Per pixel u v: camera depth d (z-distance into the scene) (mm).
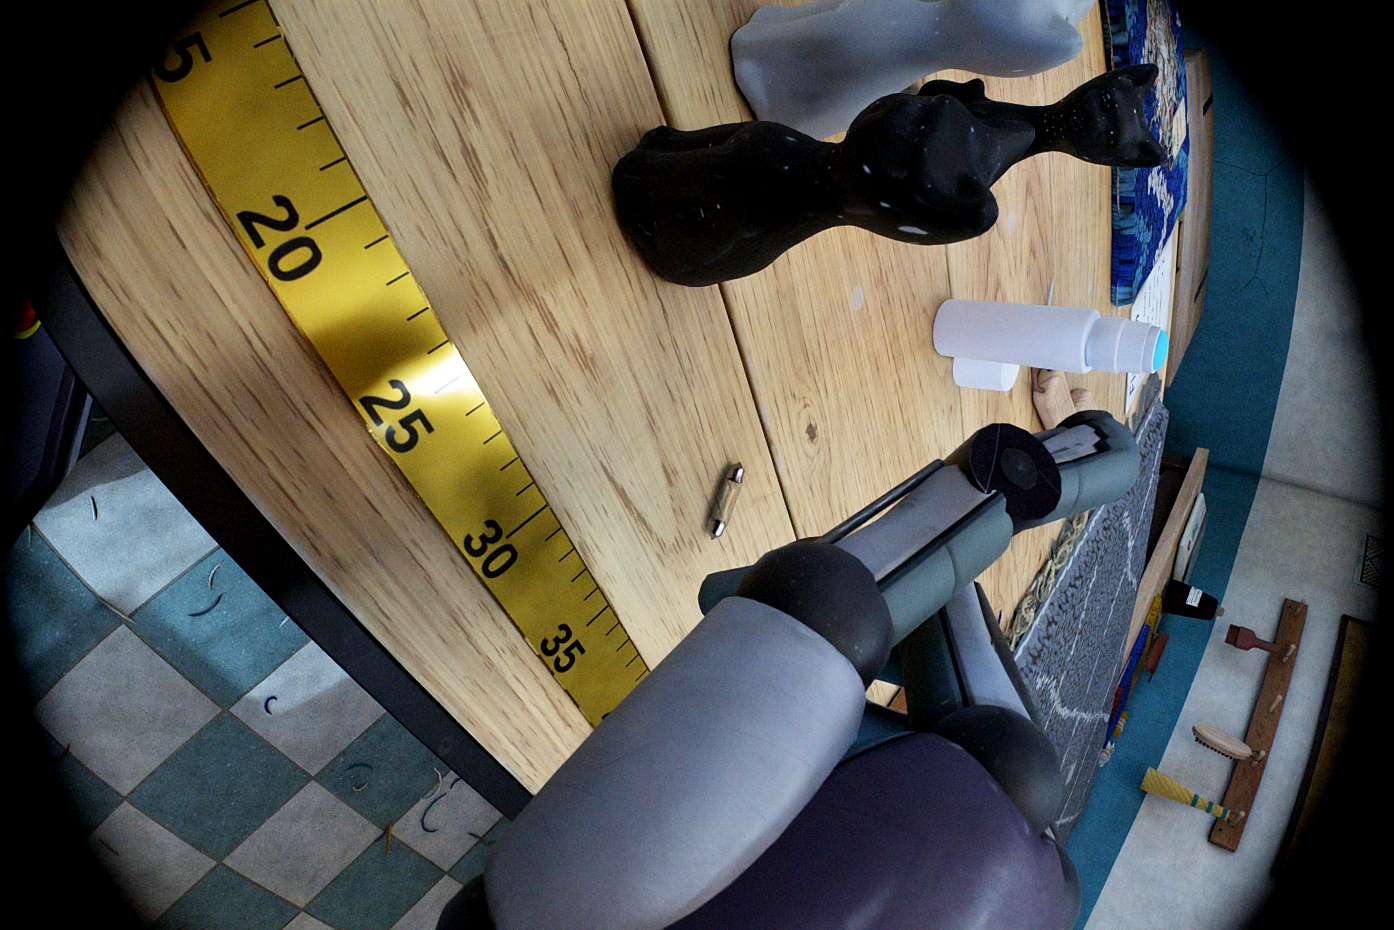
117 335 122
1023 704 81
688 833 56
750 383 254
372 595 168
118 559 700
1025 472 91
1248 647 1815
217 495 138
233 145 118
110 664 714
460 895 61
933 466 98
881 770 63
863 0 168
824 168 144
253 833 898
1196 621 2028
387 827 1067
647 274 203
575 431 200
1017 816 61
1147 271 580
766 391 257
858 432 314
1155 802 1660
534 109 163
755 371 250
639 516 228
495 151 159
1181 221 1566
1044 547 610
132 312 115
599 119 177
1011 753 66
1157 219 571
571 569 211
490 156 159
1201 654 1934
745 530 273
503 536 190
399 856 1098
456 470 174
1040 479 92
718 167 155
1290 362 2025
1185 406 2451
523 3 152
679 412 228
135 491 699
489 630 197
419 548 174
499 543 190
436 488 172
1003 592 551
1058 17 138
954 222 121
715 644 72
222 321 128
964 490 90
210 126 114
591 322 193
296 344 140
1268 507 2242
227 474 145
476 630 194
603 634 229
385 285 149
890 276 298
